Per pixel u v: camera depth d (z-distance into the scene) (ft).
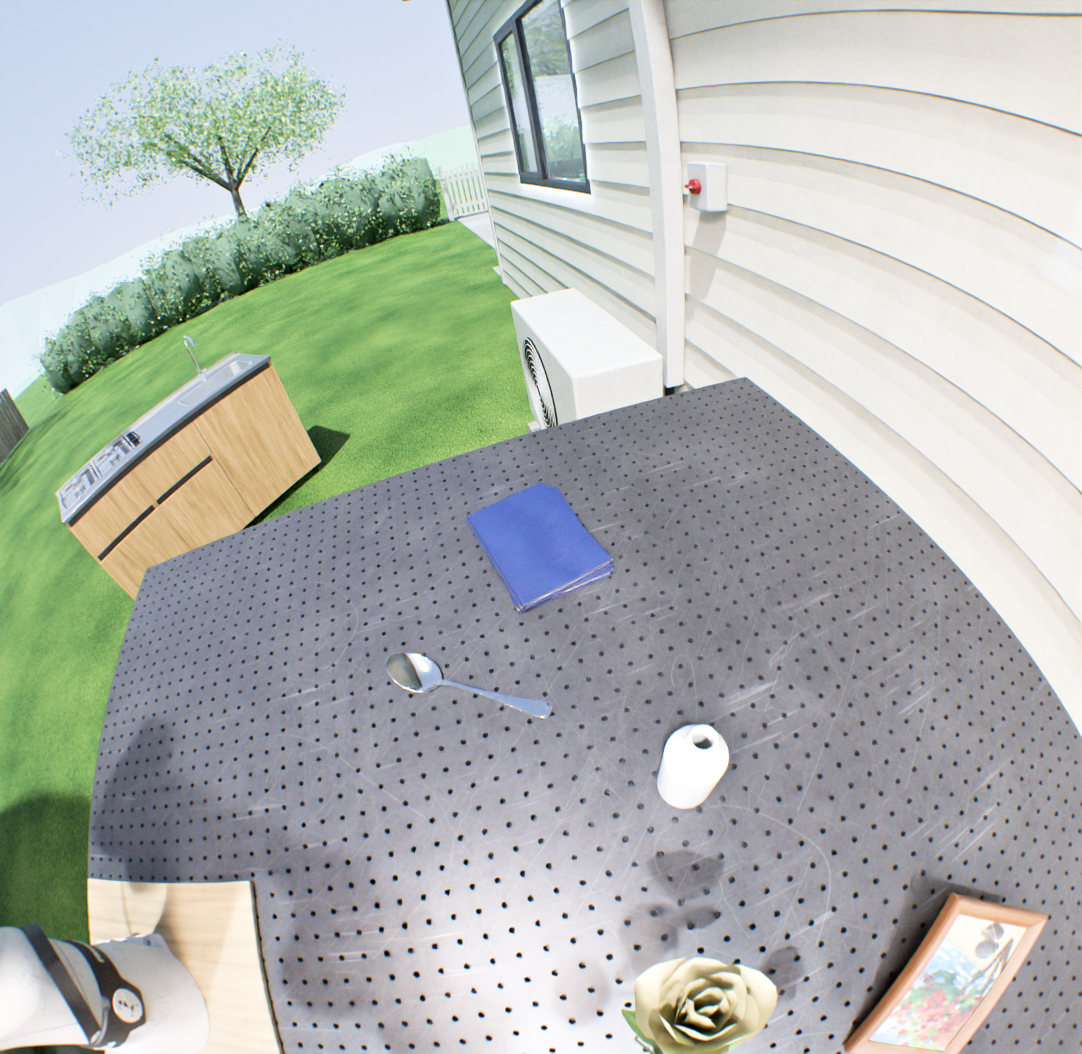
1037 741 1.057
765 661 1.591
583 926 1.095
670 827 1.265
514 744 1.536
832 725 1.373
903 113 1.268
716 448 2.458
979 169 1.072
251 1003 0.875
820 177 2.070
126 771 1.540
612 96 3.664
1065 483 1.293
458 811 1.392
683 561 1.970
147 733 1.683
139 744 1.642
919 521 2.359
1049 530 1.438
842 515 1.997
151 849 1.285
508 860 1.264
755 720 1.450
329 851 1.317
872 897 0.952
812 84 1.662
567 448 2.638
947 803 1.066
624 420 2.754
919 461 2.251
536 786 1.423
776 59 1.745
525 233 9.068
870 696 1.406
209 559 2.480
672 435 2.589
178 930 1.032
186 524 5.753
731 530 2.046
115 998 0.528
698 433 2.571
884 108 1.352
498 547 2.090
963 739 1.190
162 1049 0.552
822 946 0.898
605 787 1.388
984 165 1.033
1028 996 0.422
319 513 2.591
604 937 1.063
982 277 1.386
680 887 1.131
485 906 1.168
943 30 0.690
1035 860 0.768
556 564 1.973
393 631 1.940
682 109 2.881
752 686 1.536
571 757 1.476
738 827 1.221
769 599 1.767
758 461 2.339
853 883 1.004
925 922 0.825
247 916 1.113
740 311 3.482
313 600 2.128
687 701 1.546
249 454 6.332
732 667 1.609
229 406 5.805
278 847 1.327
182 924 1.053
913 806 1.104
